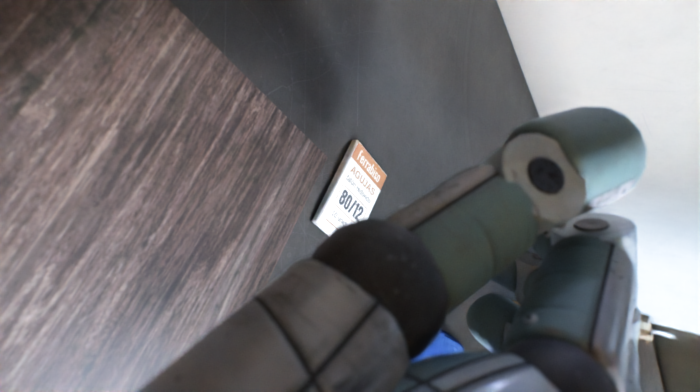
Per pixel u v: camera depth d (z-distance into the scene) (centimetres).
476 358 6.7
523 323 8.0
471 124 33.7
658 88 37.0
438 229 7.8
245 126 17.9
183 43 15.6
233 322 6.5
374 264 7.0
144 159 15.0
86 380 14.2
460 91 31.9
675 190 47.9
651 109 39.3
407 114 27.0
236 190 17.9
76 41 13.2
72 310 13.7
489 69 35.2
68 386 13.9
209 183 16.9
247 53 17.8
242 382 5.5
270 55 18.7
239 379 5.5
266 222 19.2
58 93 12.9
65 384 13.8
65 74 13.0
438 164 30.4
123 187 14.5
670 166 44.9
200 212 16.7
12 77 12.1
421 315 7.0
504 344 8.2
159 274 15.7
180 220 16.2
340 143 22.6
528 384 6.2
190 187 16.3
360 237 7.4
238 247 18.2
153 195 15.3
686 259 60.0
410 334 7.0
